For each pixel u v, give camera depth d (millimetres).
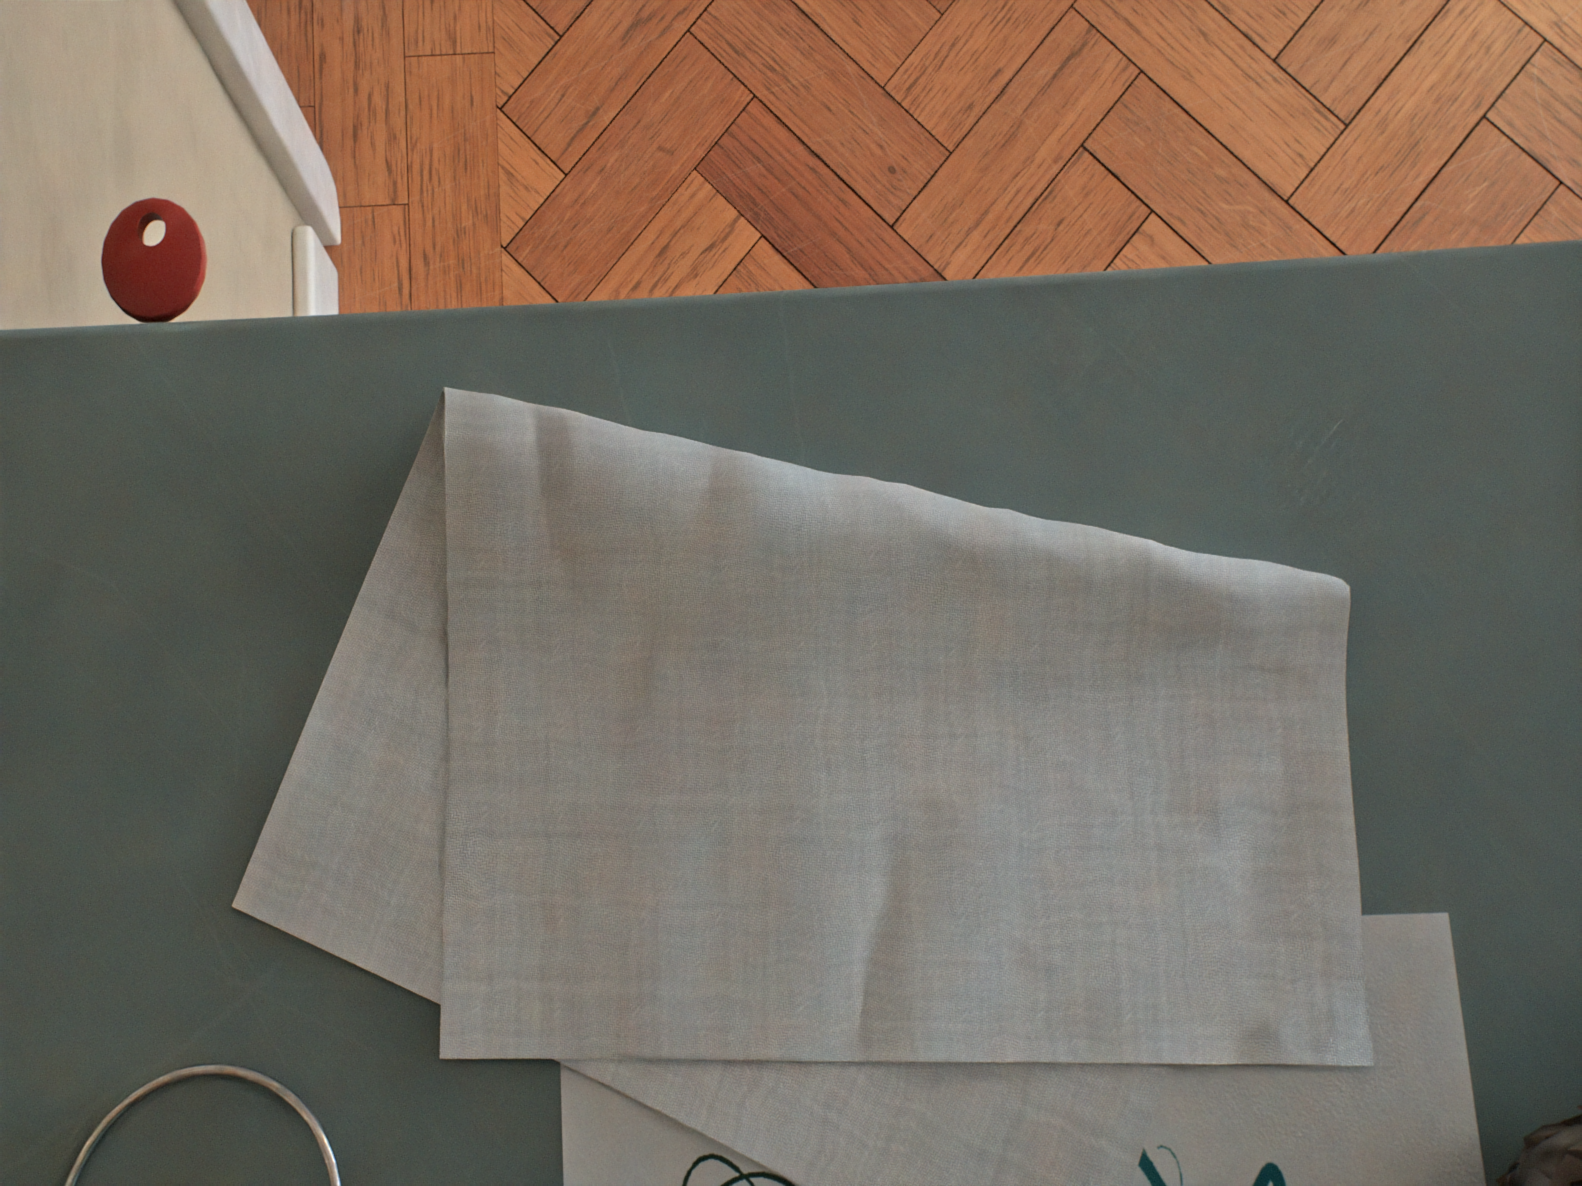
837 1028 346
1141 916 349
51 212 798
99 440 368
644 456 352
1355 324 370
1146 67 1456
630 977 348
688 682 356
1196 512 364
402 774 355
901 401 368
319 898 352
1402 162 1442
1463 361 369
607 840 352
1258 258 1430
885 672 356
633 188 1442
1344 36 1458
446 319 371
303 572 363
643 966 348
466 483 351
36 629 362
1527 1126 346
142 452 367
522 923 350
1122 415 367
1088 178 1441
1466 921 352
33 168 778
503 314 372
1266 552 363
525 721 356
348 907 351
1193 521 364
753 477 352
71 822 356
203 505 365
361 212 1440
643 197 1441
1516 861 353
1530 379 368
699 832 352
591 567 353
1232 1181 344
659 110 1452
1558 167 1440
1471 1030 348
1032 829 352
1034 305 371
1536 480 365
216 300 1090
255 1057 348
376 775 355
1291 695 356
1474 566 362
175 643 361
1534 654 359
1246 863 351
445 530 363
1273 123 1447
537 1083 347
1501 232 1432
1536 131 1445
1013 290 372
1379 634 360
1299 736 355
